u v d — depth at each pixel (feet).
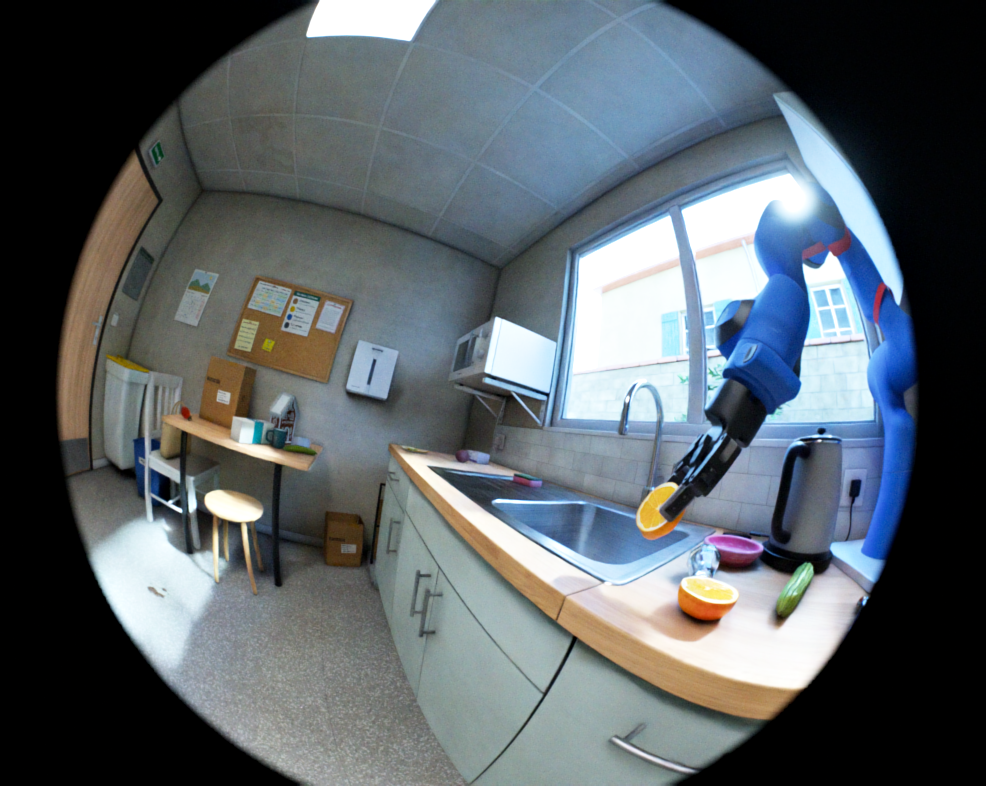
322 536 4.938
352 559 4.595
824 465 0.534
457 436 6.629
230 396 3.447
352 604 3.343
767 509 1.203
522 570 0.941
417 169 4.060
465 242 6.442
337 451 5.295
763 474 1.336
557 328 4.459
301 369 4.948
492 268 7.275
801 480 0.666
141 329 2.447
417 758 0.698
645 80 1.270
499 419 5.342
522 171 3.867
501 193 4.548
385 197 4.907
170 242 2.632
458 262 6.790
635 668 0.391
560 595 0.739
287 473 4.707
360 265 5.590
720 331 0.926
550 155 3.353
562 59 1.383
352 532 4.663
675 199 2.582
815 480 0.566
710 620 0.434
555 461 3.721
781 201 0.584
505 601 1.052
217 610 1.462
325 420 5.205
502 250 6.534
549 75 1.736
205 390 3.173
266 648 1.465
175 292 3.077
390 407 5.904
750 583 0.568
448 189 4.608
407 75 1.830
